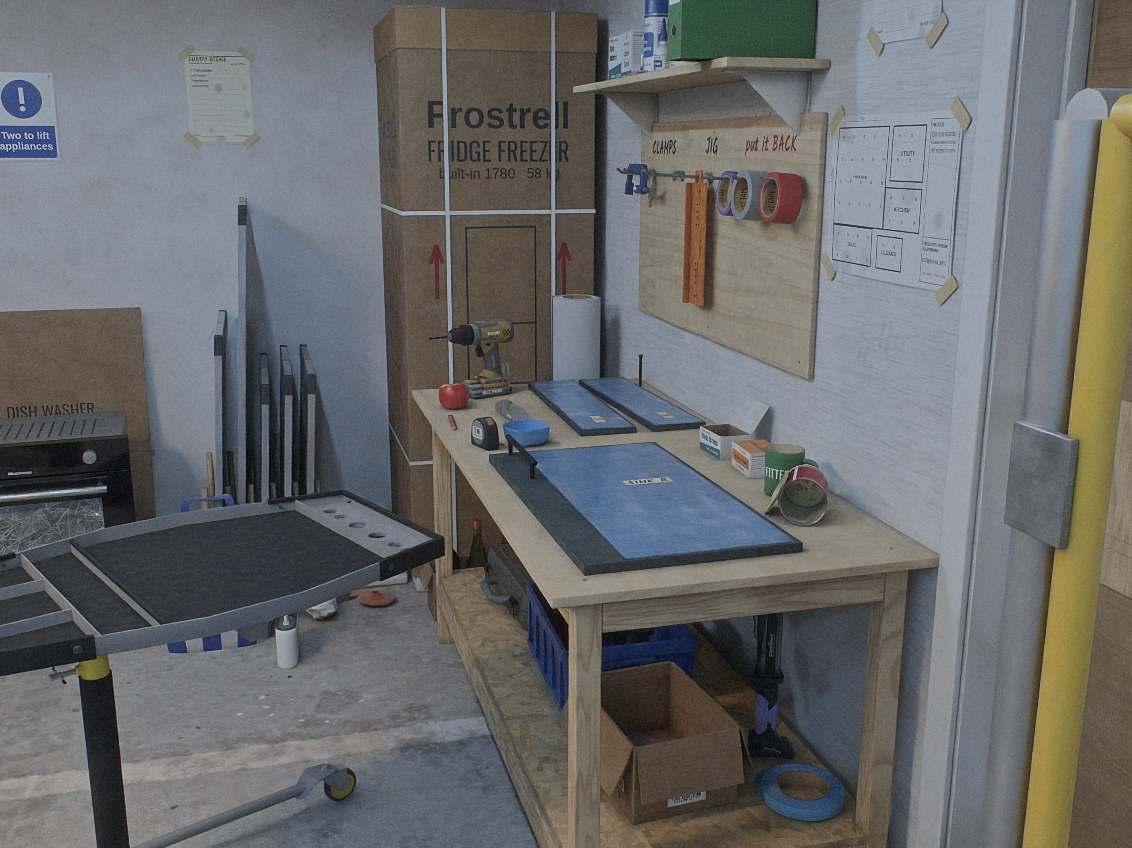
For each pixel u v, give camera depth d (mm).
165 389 3959
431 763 2691
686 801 2104
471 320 3554
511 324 3139
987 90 1702
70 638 1618
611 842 2025
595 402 2996
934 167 1866
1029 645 624
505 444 2630
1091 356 564
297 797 2463
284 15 3788
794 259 2345
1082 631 594
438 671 3167
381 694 3033
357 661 3228
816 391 2320
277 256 3959
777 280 2428
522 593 2897
